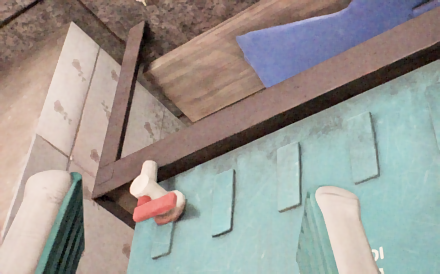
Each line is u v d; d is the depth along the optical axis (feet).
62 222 0.488
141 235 2.304
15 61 3.292
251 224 1.995
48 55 3.058
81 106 2.952
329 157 1.960
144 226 2.324
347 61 2.020
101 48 3.252
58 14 3.121
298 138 2.097
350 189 1.834
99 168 2.565
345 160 1.912
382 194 1.754
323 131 2.044
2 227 2.344
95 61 3.179
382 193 1.756
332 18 2.715
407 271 1.569
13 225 0.482
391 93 1.959
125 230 2.884
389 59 1.909
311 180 1.949
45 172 0.539
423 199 1.663
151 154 2.394
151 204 2.113
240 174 2.168
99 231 2.743
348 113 2.022
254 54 2.876
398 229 1.656
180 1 3.029
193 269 2.035
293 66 2.919
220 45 2.916
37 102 2.812
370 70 1.932
